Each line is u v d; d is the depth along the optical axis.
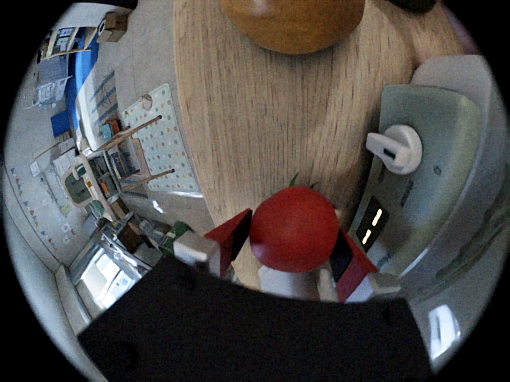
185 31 0.064
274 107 0.092
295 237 0.068
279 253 0.070
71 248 1.475
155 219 1.902
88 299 0.880
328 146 0.098
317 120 0.090
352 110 0.080
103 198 0.504
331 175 0.109
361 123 0.082
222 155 0.120
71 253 1.424
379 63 0.054
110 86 0.840
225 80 0.086
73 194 0.497
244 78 0.084
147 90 0.866
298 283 0.105
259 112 0.096
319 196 0.083
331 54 0.063
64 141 1.281
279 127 0.099
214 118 0.104
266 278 0.162
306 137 0.098
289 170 0.115
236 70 0.081
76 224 1.843
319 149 0.101
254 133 0.105
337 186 0.113
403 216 0.051
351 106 0.078
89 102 0.980
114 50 0.589
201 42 0.070
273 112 0.094
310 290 0.098
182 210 1.568
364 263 0.053
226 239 0.064
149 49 0.647
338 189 0.114
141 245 2.445
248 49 0.072
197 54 0.076
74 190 0.506
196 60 0.079
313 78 0.075
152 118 1.006
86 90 0.862
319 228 0.071
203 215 1.517
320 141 0.097
